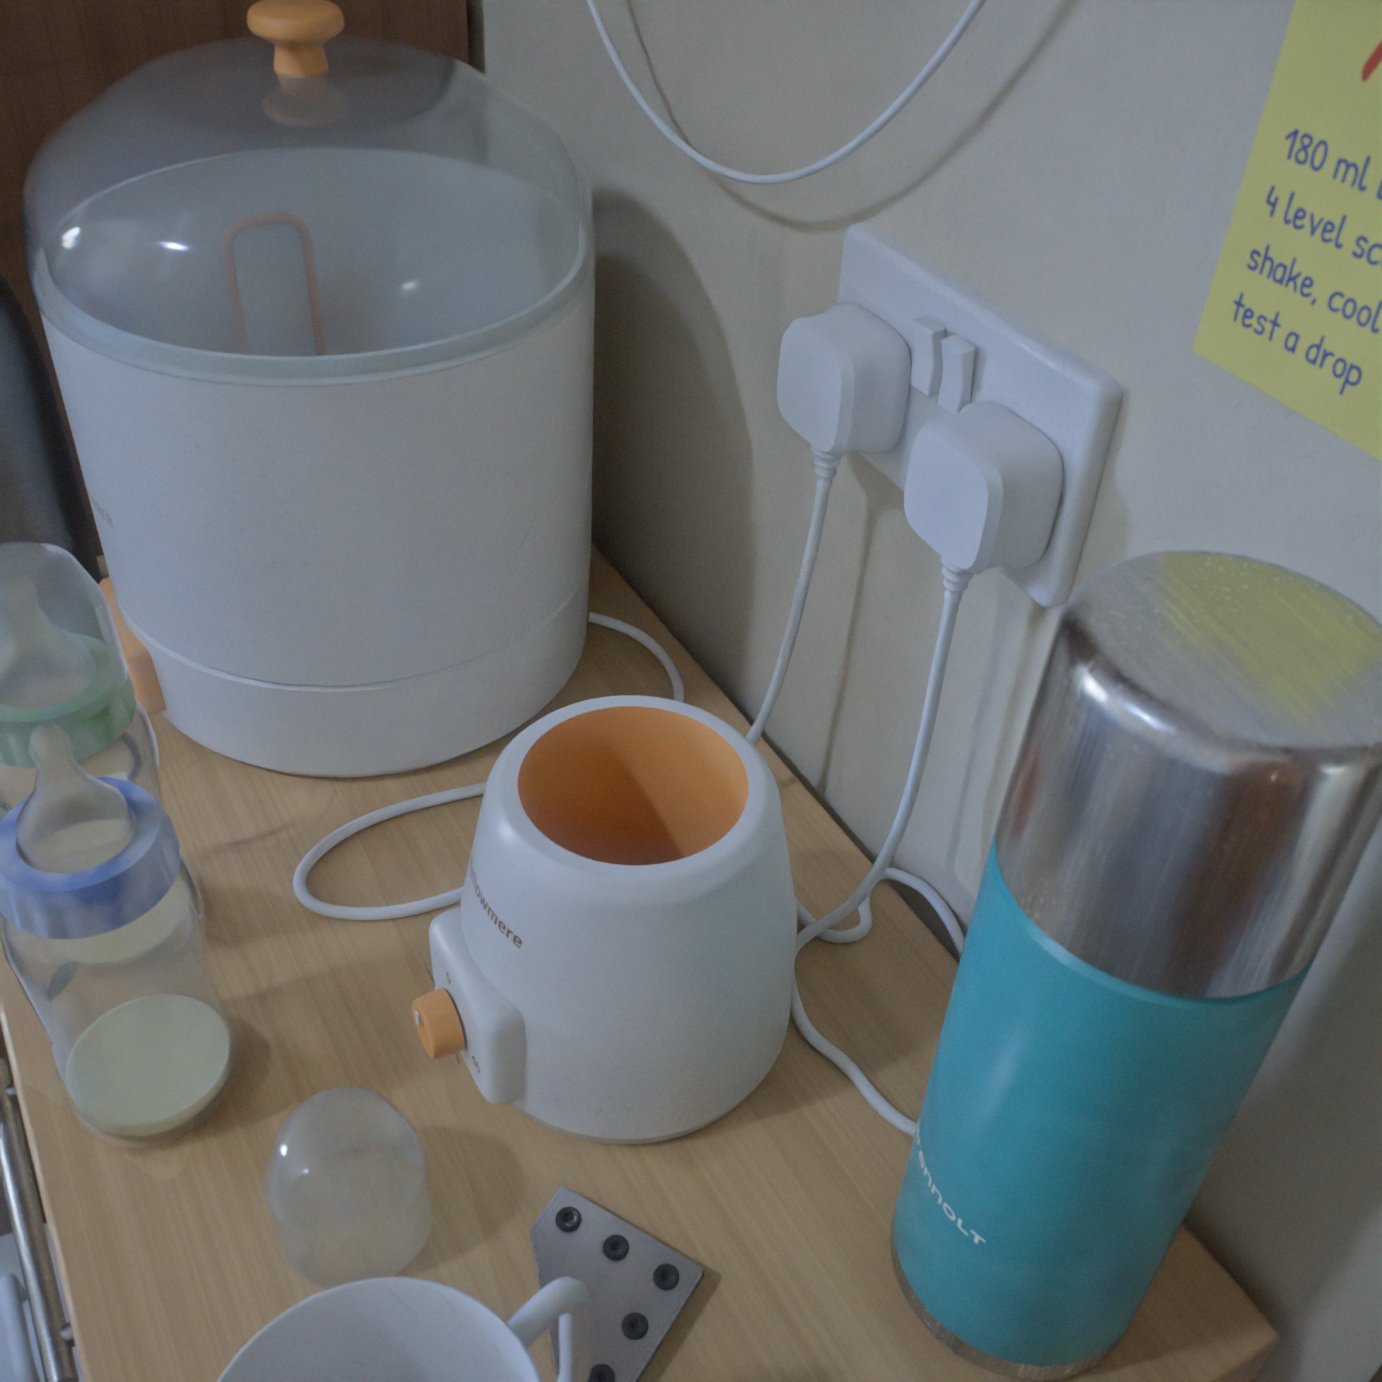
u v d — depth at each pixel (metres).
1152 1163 0.385
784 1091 0.551
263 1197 0.506
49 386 0.663
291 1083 0.542
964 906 0.612
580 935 0.470
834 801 0.689
